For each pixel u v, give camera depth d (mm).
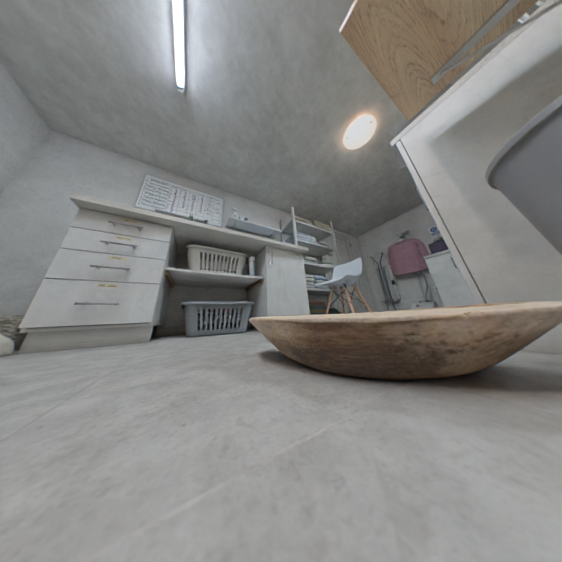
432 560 62
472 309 199
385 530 71
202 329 1175
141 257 1018
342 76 1237
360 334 230
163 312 1295
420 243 2540
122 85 1223
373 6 336
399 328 211
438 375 208
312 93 1322
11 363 506
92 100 1295
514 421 134
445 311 205
